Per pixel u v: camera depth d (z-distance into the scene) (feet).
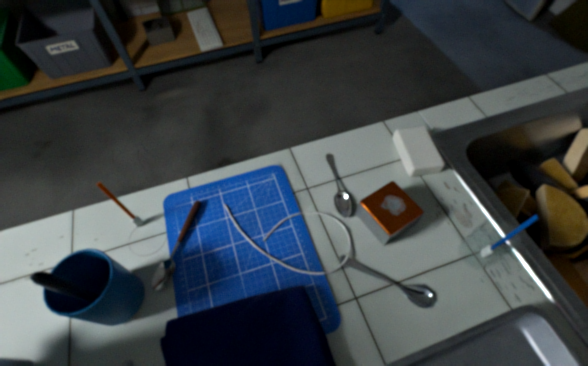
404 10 7.631
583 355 1.335
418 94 6.100
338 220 1.684
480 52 6.713
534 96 2.146
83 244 1.669
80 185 5.207
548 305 1.443
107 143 5.672
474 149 2.077
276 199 1.767
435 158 1.784
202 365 1.300
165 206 1.764
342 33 7.213
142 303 1.500
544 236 1.892
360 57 6.741
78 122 5.968
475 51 6.735
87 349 1.402
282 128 5.740
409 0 7.857
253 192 1.795
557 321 1.407
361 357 1.355
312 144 1.981
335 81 6.364
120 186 5.174
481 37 6.985
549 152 2.546
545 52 6.651
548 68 6.385
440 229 1.655
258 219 1.704
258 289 1.508
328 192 1.794
